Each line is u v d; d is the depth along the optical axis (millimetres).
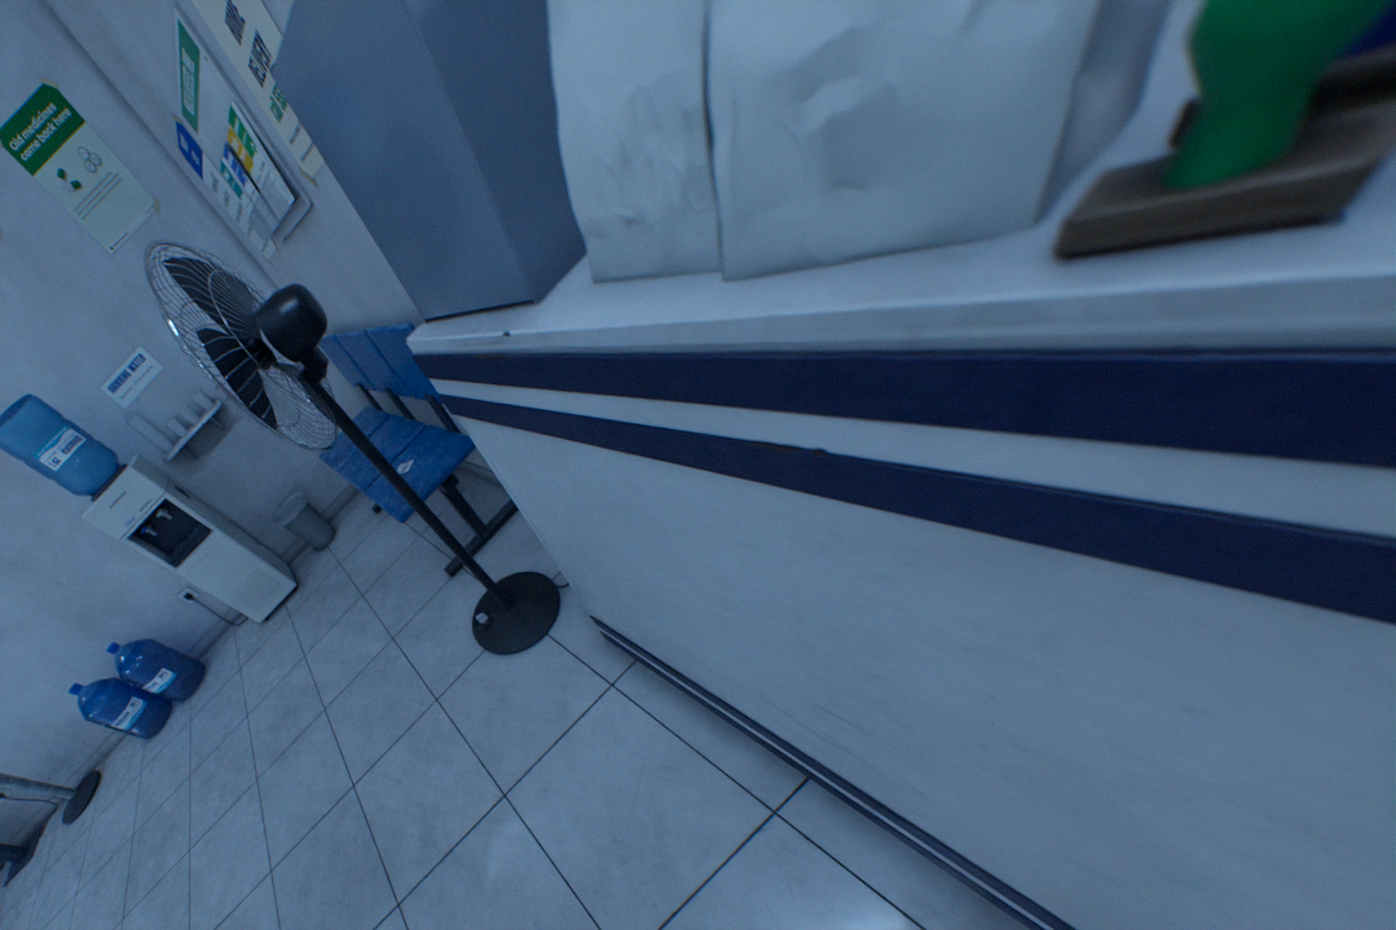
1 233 1692
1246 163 125
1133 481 175
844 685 469
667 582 605
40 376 1917
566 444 511
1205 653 205
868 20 163
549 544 900
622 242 321
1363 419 127
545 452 570
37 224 1723
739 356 258
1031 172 163
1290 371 130
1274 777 225
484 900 1022
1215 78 118
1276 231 128
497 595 1367
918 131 173
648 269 318
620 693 1103
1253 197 126
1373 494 137
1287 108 117
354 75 362
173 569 2172
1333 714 188
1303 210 122
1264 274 125
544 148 360
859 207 201
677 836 877
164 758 2343
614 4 239
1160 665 223
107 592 2417
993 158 166
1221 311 133
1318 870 245
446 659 1524
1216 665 206
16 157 1627
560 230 395
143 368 2058
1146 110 172
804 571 372
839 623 392
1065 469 188
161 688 2468
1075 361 160
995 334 173
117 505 1944
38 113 1606
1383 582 147
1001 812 435
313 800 1524
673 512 453
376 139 401
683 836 872
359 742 1549
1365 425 128
